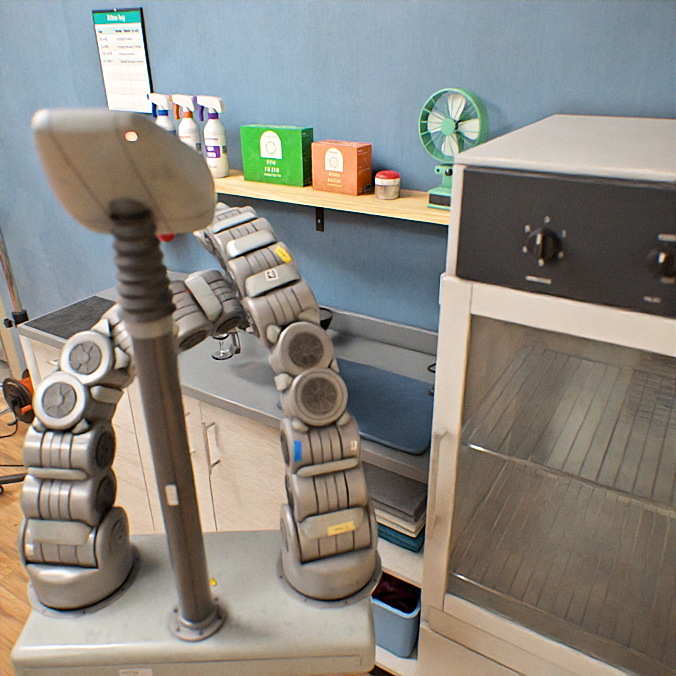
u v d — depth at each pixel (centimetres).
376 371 162.5
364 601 99.8
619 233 79.0
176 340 100.3
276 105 171.1
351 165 151.2
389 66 149.5
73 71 209.2
